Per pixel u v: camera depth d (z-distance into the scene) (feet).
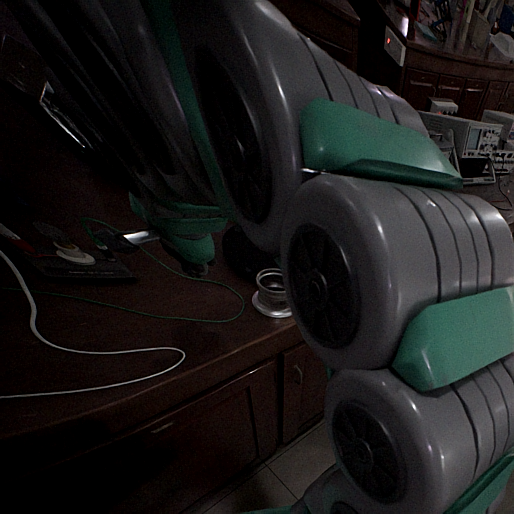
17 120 2.961
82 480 2.275
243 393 2.922
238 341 2.454
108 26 0.635
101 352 2.081
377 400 0.411
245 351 2.489
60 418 1.848
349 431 0.486
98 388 1.960
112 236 1.304
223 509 4.266
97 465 2.273
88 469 2.254
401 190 0.400
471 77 13.533
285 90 0.389
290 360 3.138
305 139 0.393
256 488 4.539
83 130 1.062
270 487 4.606
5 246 2.340
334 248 0.363
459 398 0.438
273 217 0.468
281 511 1.970
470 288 0.449
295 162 0.406
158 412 2.327
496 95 15.558
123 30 0.608
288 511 1.981
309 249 0.409
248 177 0.462
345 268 0.361
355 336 0.409
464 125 5.430
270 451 4.507
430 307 0.370
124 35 0.610
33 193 2.632
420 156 0.457
